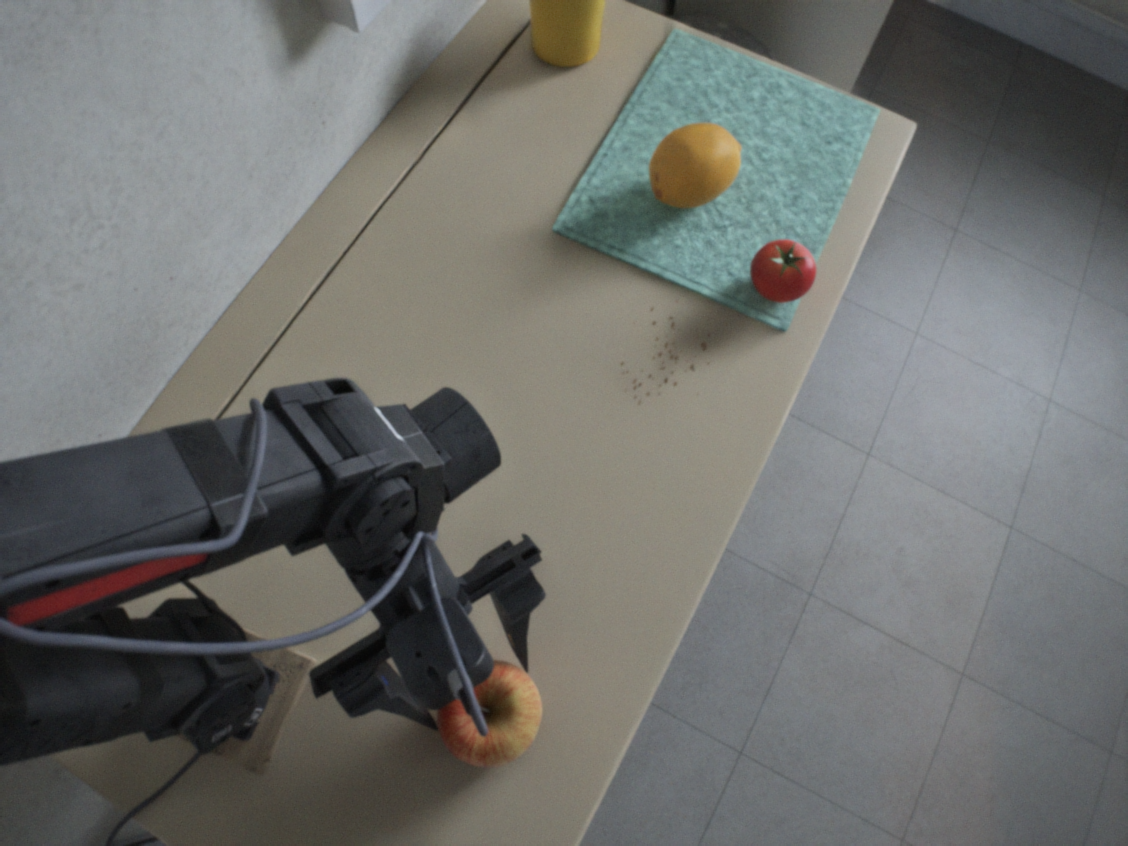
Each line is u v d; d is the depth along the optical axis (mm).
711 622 1328
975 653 1309
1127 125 1780
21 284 481
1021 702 1277
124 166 513
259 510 302
